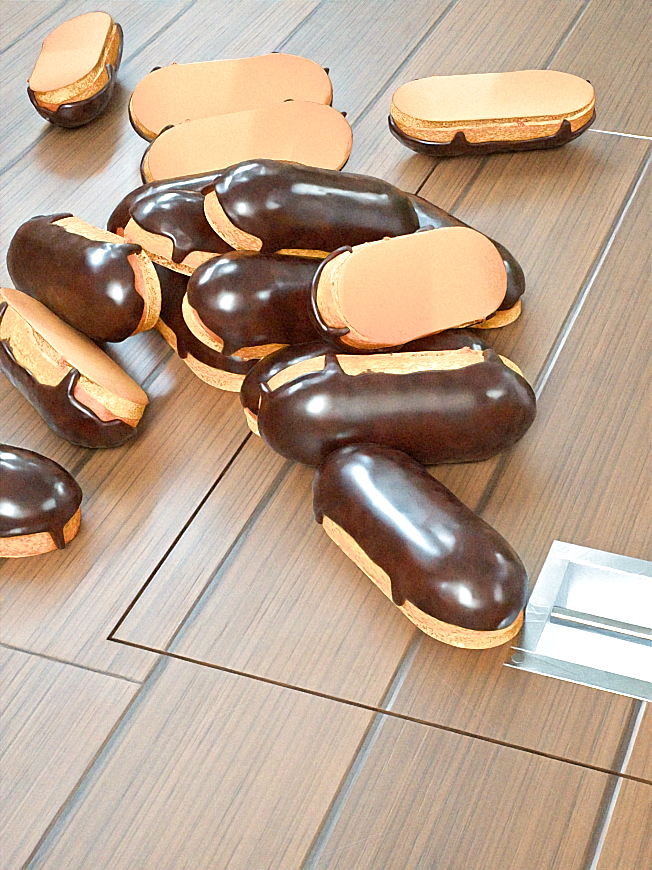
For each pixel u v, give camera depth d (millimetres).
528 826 619
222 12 1262
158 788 639
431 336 821
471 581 682
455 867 605
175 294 872
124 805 633
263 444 816
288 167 841
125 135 1097
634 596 738
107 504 782
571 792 632
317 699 675
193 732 662
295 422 766
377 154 1064
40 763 652
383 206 868
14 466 747
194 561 747
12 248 902
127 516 774
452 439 771
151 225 847
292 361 807
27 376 807
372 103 1125
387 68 1171
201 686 683
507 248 963
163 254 850
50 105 1076
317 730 661
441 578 685
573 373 858
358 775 642
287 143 1002
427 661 691
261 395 779
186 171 984
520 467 795
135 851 615
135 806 632
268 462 805
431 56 1185
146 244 852
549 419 826
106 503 783
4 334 834
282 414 768
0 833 624
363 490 730
